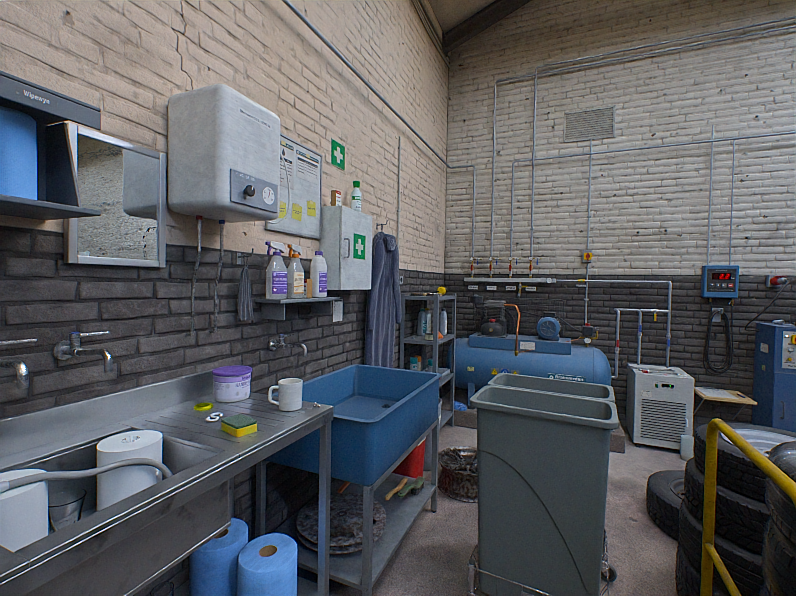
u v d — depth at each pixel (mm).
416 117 3483
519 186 4046
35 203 823
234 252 1620
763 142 3265
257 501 1691
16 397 986
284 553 1287
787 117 3201
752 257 3302
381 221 2880
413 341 3179
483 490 1506
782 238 3225
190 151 1268
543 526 1402
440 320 3503
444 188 4310
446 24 3945
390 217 3023
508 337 3646
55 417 1045
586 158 3795
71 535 663
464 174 4275
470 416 3573
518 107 4040
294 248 1831
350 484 2237
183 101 1278
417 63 3463
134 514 748
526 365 3432
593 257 3782
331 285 2138
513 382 1942
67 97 870
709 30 3397
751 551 1385
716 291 3329
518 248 4059
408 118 3306
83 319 1119
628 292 3669
